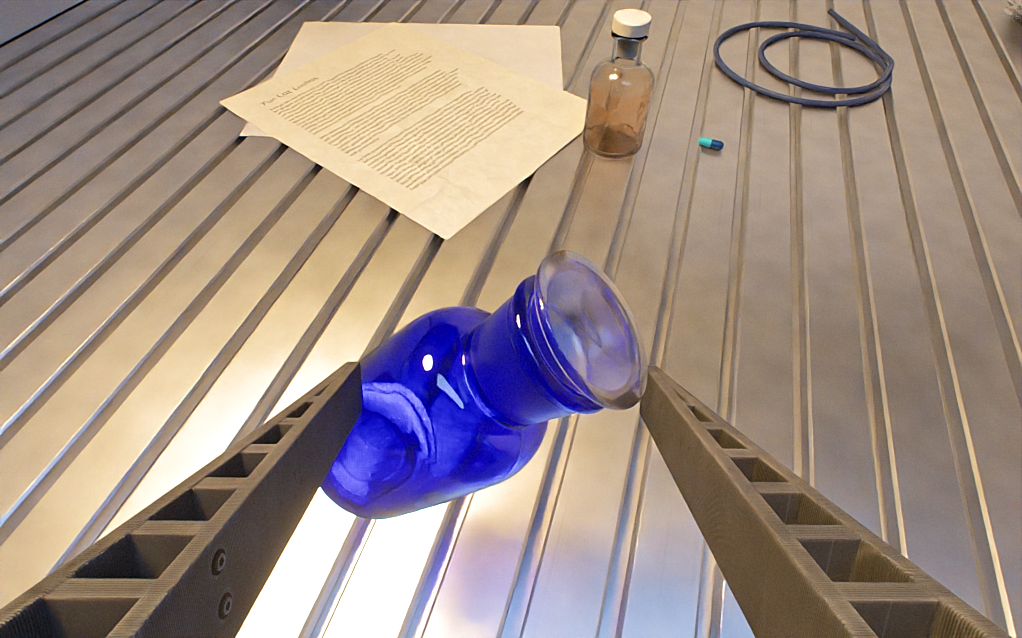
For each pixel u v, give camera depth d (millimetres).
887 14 622
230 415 304
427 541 263
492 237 395
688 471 120
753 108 501
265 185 427
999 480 284
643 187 429
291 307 352
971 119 491
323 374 321
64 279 365
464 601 247
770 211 412
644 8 655
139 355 328
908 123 486
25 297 355
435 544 263
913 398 313
